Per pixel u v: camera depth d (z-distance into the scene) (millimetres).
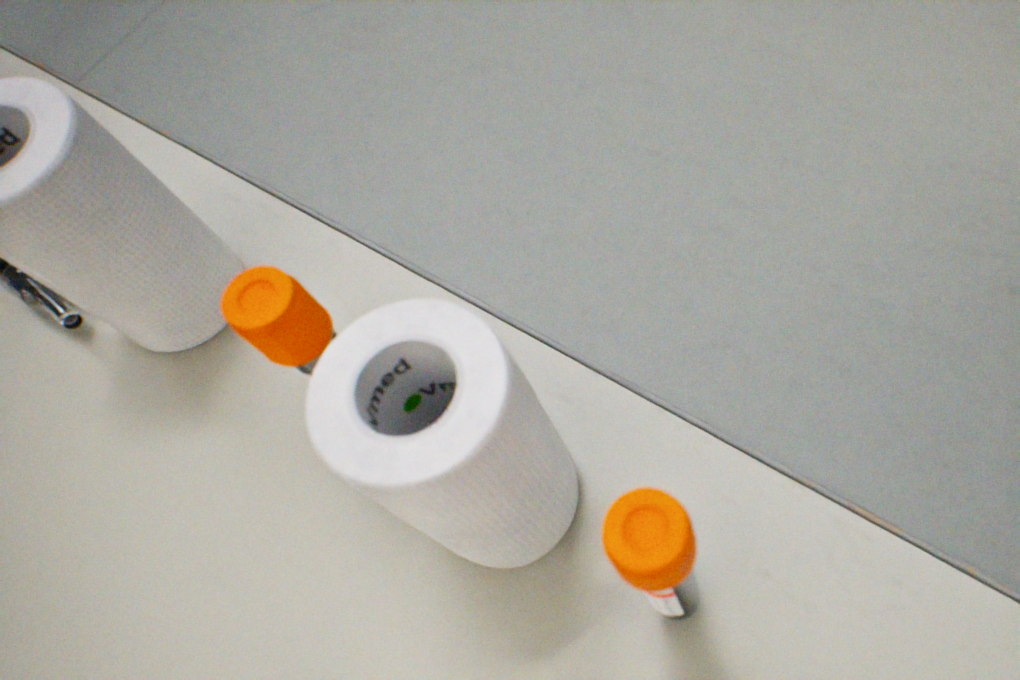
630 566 137
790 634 208
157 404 250
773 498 222
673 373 1083
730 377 1074
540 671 210
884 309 1092
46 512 240
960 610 206
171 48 1404
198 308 245
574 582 218
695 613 212
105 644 223
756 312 1107
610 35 1325
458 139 1270
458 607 218
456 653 213
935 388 1042
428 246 1197
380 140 1283
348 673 214
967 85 1222
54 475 244
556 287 1151
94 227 206
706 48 1296
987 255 1109
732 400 1061
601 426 234
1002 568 950
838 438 1028
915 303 1091
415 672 212
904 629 206
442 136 1275
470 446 153
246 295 166
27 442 249
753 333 1095
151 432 247
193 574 228
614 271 1152
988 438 1011
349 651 216
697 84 1270
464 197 1226
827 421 1038
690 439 230
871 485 1001
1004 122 1191
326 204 1244
